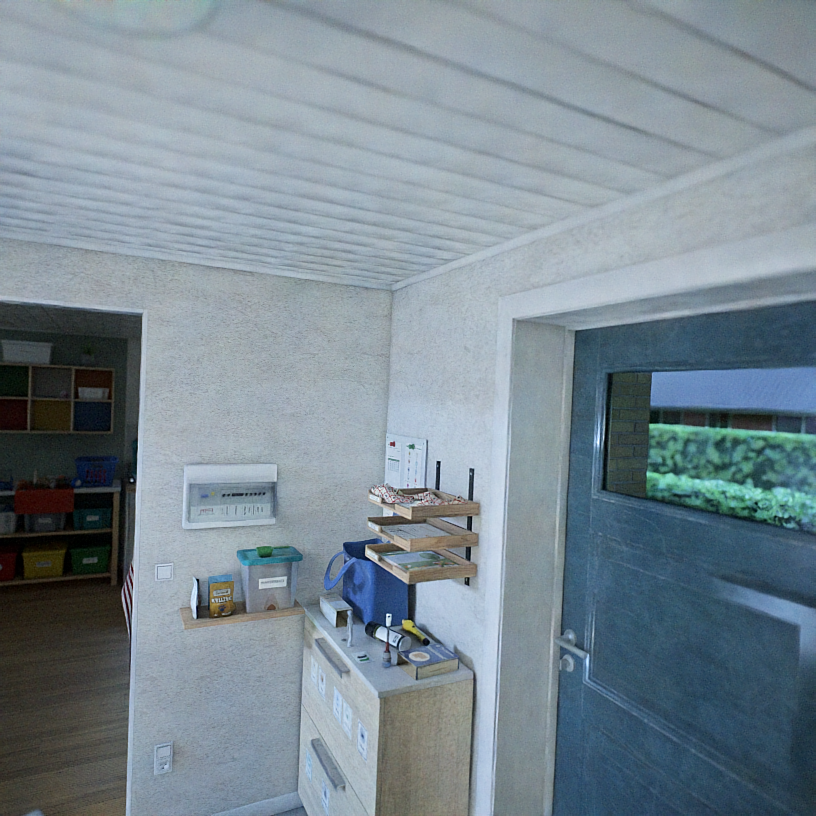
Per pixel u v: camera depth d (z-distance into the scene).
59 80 0.995
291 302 2.459
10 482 4.922
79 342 5.610
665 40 0.820
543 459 1.912
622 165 1.245
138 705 2.244
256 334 2.397
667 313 1.576
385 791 1.827
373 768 1.833
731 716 1.422
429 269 2.303
